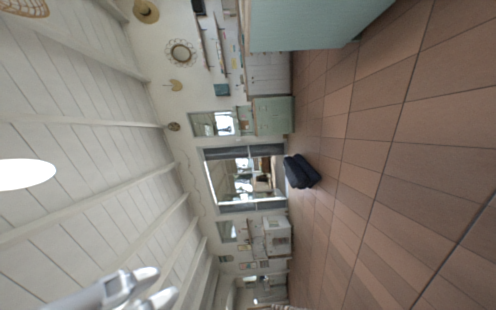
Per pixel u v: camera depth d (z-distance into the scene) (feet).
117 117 4.908
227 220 10.184
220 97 6.926
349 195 3.375
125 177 4.903
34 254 2.726
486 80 1.292
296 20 1.940
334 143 3.684
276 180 13.513
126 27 5.671
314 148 4.841
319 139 4.423
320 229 5.233
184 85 6.618
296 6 1.717
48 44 3.347
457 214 1.596
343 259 3.993
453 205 1.618
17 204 2.609
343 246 3.907
